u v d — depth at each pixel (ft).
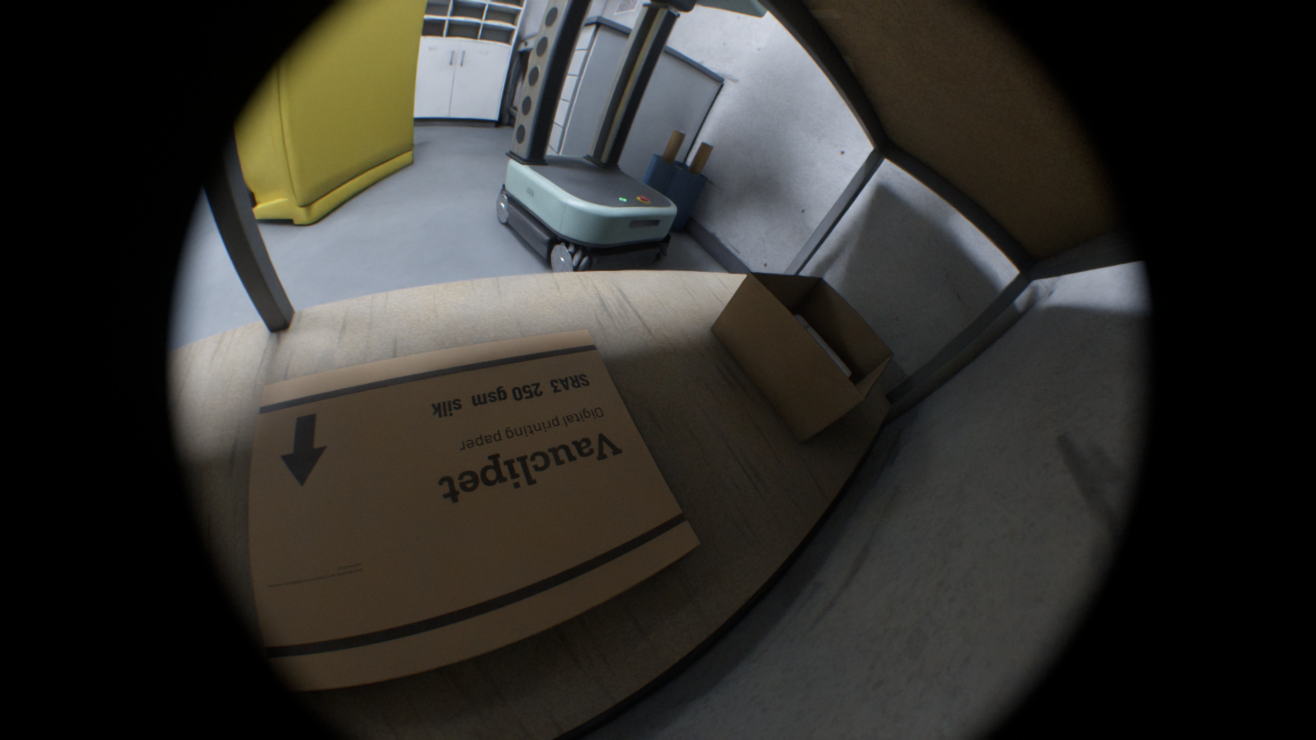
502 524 0.713
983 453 0.902
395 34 1.335
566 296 1.581
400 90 2.121
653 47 2.085
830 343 2.434
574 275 1.732
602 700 0.537
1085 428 0.360
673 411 1.369
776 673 0.656
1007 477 0.632
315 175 1.491
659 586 0.849
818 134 2.768
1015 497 0.524
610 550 0.792
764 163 3.510
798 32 0.835
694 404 1.448
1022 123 0.390
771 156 3.389
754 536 1.100
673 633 0.751
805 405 1.494
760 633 0.971
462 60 4.071
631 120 2.840
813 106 2.650
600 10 5.006
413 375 0.848
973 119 0.659
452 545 0.611
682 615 0.803
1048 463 0.463
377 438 0.668
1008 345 1.491
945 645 0.334
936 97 0.752
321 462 0.523
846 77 1.153
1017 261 1.294
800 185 3.220
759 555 1.049
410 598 0.466
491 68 4.740
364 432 0.653
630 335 1.582
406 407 0.774
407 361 0.865
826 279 3.329
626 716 0.710
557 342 1.223
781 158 3.287
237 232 0.311
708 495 1.154
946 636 0.356
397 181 2.875
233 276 0.947
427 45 3.233
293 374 0.645
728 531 1.077
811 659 0.632
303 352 0.711
